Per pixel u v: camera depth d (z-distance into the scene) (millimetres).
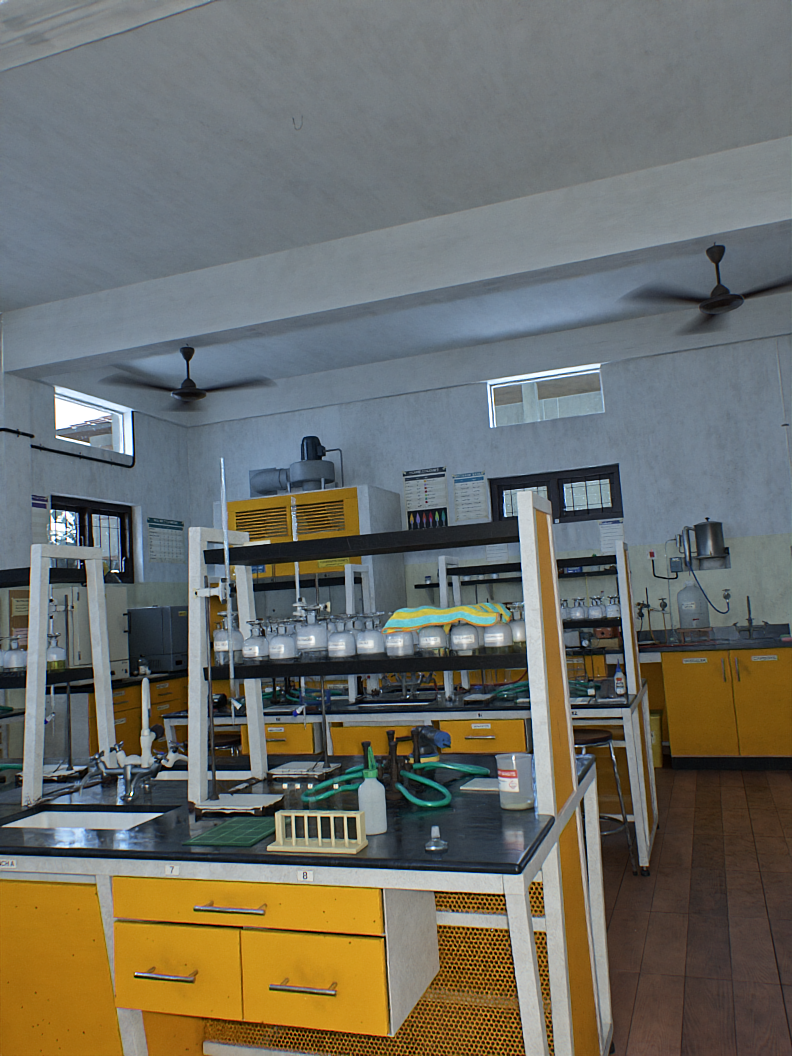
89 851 1985
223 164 4380
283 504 7415
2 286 5740
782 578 6769
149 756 2726
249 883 1862
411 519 7854
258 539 7474
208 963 1880
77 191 4560
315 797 2267
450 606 7667
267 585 5144
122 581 7716
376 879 1763
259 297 5488
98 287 5854
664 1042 2539
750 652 6168
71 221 4889
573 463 7393
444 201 4932
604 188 4787
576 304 6814
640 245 4696
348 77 3738
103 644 2887
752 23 3572
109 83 3679
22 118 3891
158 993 1916
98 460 7377
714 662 6243
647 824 4213
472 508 7666
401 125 4132
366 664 2251
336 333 7130
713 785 5761
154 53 3505
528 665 2092
